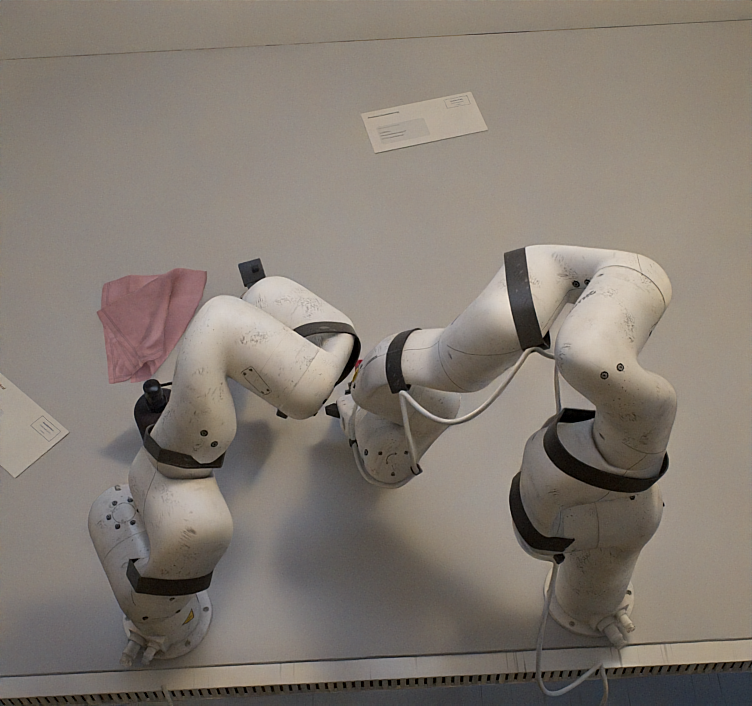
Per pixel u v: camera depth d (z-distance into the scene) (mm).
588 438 1327
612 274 1246
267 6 2301
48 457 1832
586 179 2134
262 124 2246
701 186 2115
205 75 2333
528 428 1832
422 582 1689
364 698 2133
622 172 2141
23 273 2051
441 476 1788
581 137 2197
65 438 1851
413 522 1745
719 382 1870
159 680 1621
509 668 1614
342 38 2372
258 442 1835
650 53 2325
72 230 2106
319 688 1636
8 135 2253
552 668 1612
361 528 1742
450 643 1634
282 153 2199
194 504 1320
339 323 1415
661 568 1688
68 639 1657
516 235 2062
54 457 1832
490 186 2132
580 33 2367
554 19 2354
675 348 1911
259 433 1844
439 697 2130
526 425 1836
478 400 1866
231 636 1651
